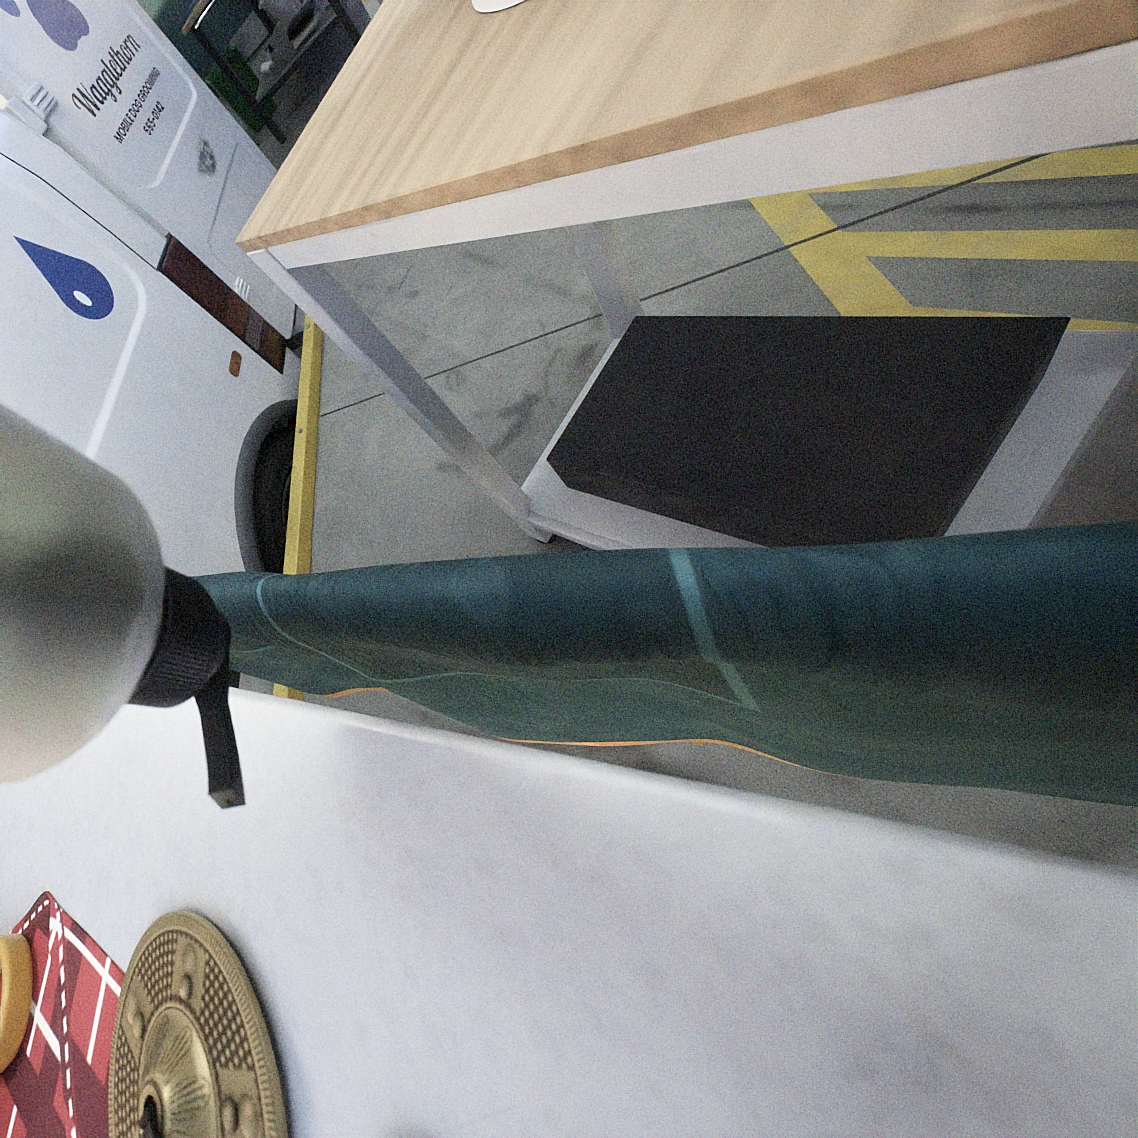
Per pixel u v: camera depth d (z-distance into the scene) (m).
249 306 1.439
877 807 0.452
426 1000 0.095
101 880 0.177
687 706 0.235
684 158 0.153
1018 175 0.570
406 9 0.346
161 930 0.141
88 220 1.077
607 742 0.337
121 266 1.123
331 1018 0.105
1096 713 0.096
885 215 0.644
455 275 1.214
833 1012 0.064
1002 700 0.102
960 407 0.384
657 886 0.080
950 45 0.103
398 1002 0.098
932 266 0.589
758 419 0.474
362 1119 0.094
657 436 0.531
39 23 1.232
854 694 0.129
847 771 0.229
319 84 2.827
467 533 0.876
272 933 0.123
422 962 0.098
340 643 0.230
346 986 0.106
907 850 0.066
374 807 0.119
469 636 0.170
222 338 1.305
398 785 0.117
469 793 0.106
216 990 0.121
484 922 0.094
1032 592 0.089
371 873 0.113
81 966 0.164
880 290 0.614
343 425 1.269
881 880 0.066
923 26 0.106
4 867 0.229
